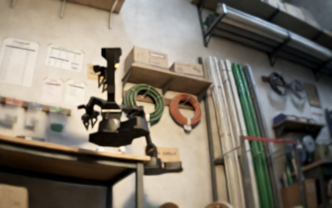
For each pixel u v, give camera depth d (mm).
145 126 1307
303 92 3364
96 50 2635
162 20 3132
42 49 2444
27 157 1595
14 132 2018
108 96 1443
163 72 2448
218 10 3085
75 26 2687
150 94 2522
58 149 1450
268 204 2172
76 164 1668
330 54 3523
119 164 1542
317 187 2691
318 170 2210
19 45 2381
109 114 1439
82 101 2340
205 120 2673
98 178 1948
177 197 2202
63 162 1643
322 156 2715
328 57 3535
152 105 2553
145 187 2160
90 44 2645
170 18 3195
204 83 2592
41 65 2367
